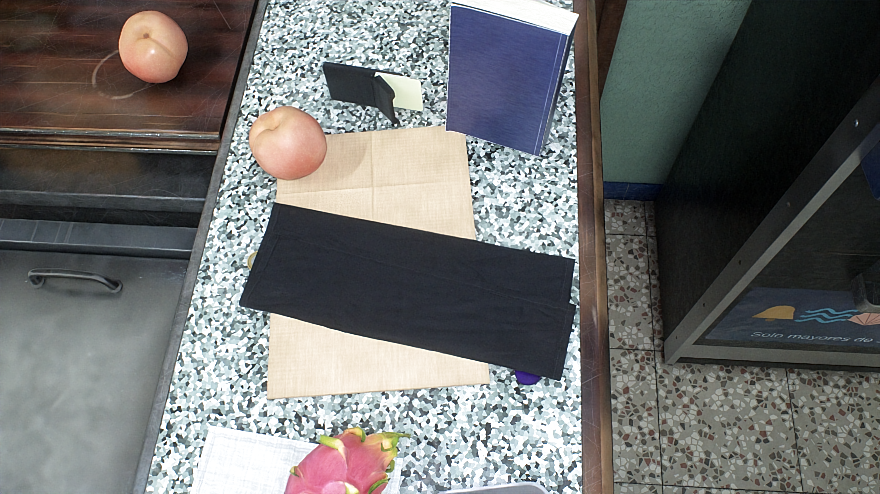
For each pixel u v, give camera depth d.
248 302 0.671
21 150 0.978
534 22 0.599
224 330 0.671
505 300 0.670
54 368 0.908
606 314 0.681
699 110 1.512
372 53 0.825
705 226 1.433
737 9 1.282
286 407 0.634
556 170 0.740
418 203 0.723
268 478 0.605
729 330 1.462
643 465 1.601
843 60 0.886
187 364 0.657
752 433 1.624
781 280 1.219
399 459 0.609
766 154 1.130
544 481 0.596
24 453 0.858
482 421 0.622
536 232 0.707
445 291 0.673
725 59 1.352
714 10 1.290
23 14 0.888
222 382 0.647
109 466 0.847
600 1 1.293
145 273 0.968
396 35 0.836
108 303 0.949
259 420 0.630
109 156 0.967
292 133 0.676
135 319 0.936
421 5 0.858
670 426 1.640
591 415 0.620
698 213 1.485
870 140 0.827
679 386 1.682
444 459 0.608
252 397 0.640
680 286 1.595
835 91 0.905
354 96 0.777
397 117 0.780
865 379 1.670
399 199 0.726
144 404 0.882
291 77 0.813
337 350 0.653
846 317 1.351
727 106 1.330
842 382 1.669
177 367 0.656
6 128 0.804
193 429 0.628
